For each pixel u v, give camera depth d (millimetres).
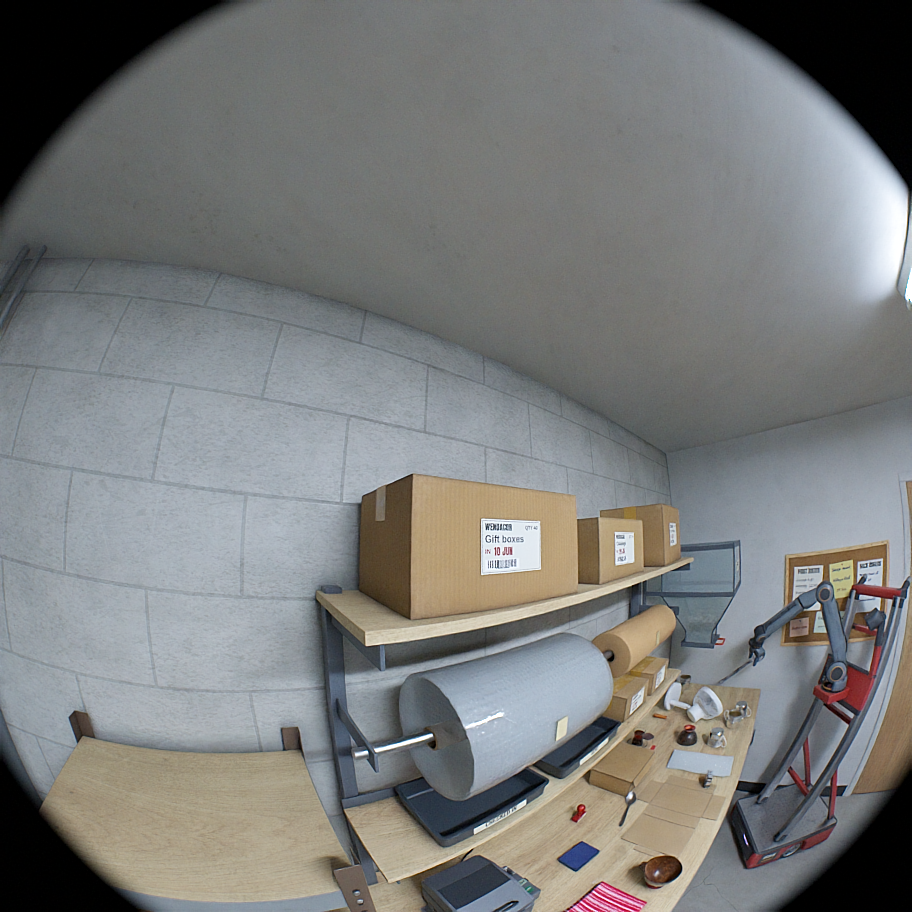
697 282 541
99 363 337
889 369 433
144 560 382
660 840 415
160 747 287
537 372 1077
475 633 794
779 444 1304
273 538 550
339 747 474
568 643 634
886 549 606
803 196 183
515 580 495
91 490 324
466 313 778
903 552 493
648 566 951
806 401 939
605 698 551
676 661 1658
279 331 604
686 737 909
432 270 623
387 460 728
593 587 632
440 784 410
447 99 234
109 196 174
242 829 194
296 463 601
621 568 740
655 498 1716
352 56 138
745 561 1426
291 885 126
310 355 645
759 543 1366
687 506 1824
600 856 433
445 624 385
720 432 1506
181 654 387
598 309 720
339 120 249
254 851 162
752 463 1459
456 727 446
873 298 255
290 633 532
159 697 329
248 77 117
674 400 1192
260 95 158
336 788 481
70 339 278
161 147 157
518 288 676
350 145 301
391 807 456
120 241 292
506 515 507
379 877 396
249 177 307
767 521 1340
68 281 241
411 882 391
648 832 471
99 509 333
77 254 235
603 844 483
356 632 347
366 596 550
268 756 401
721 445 1649
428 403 823
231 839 165
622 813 607
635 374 1027
